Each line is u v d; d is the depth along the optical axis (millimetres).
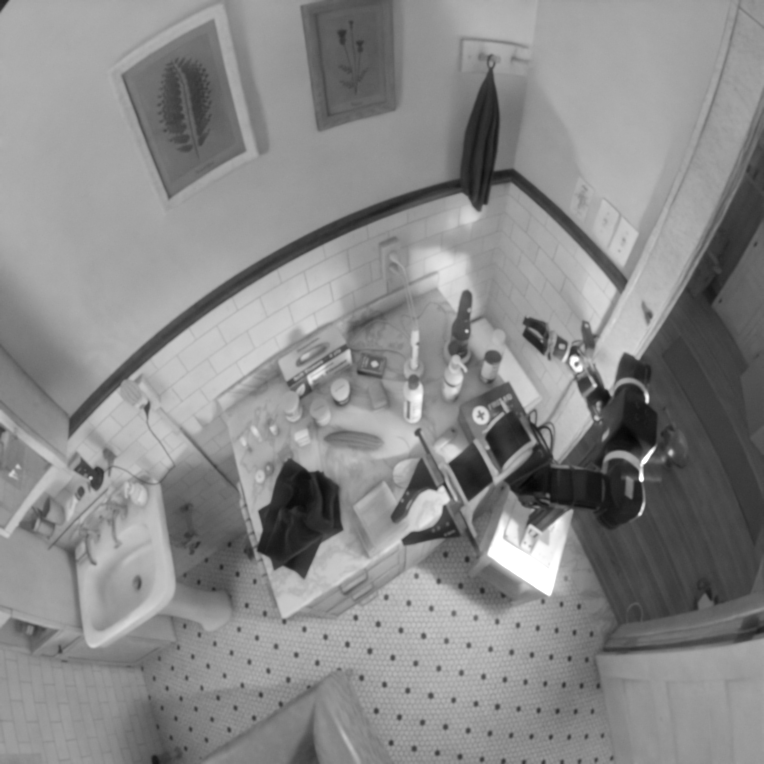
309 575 880
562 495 594
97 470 796
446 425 1015
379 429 1020
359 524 912
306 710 876
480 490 440
